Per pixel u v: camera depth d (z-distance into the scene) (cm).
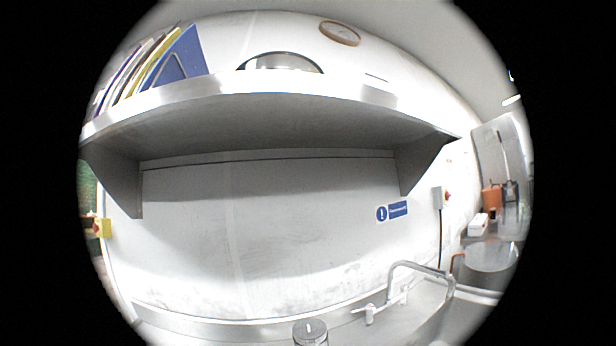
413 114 21.5
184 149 32.5
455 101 115.1
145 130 18.5
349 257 44.3
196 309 28.1
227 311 31.2
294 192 43.9
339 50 63.9
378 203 50.6
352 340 27.8
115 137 14.5
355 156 49.8
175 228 32.7
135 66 11.5
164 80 17.4
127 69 11.0
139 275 23.4
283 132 34.1
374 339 25.6
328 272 41.8
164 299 24.8
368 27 78.8
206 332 24.9
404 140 44.7
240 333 28.3
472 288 22.6
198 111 20.0
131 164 26.9
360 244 46.1
